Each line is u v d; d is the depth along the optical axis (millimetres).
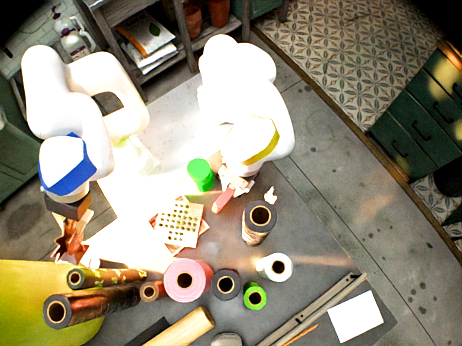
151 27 1617
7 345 393
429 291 1539
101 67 484
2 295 404
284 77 1905
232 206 807
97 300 524
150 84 1948
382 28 1987
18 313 429
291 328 725
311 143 1782
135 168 865
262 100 463
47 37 1517
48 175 375
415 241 1609
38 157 1637
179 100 998
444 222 1598
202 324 671
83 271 458
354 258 1609
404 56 1915
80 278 451
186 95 1001
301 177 1734
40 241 1729
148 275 775
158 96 1920
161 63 1784
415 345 1476
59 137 379
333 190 1706
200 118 976
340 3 2062
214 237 789
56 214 506
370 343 704
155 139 967
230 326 734
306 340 716
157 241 795
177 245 786
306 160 1758
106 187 936
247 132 424
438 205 1650
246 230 540
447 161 1281
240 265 769
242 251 777
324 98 1850
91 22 1593
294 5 2068
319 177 1729
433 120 1213
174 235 753
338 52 1939
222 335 694
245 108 462
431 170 1420
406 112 1337
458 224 1615
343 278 735
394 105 1380
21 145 1466
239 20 1840
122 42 1787
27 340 445
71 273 454
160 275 773
